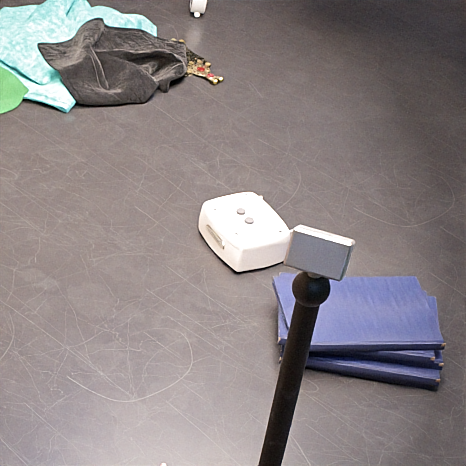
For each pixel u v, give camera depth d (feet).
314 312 3.295
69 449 5.271
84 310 5.895
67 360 5.650
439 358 5.641
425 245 6.397
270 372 5.671
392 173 6.831
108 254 6.199
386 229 6.473
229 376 5.637
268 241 6.089
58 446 5.279
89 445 5.293
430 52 7.775
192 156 6.836
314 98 7.323
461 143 7.078
